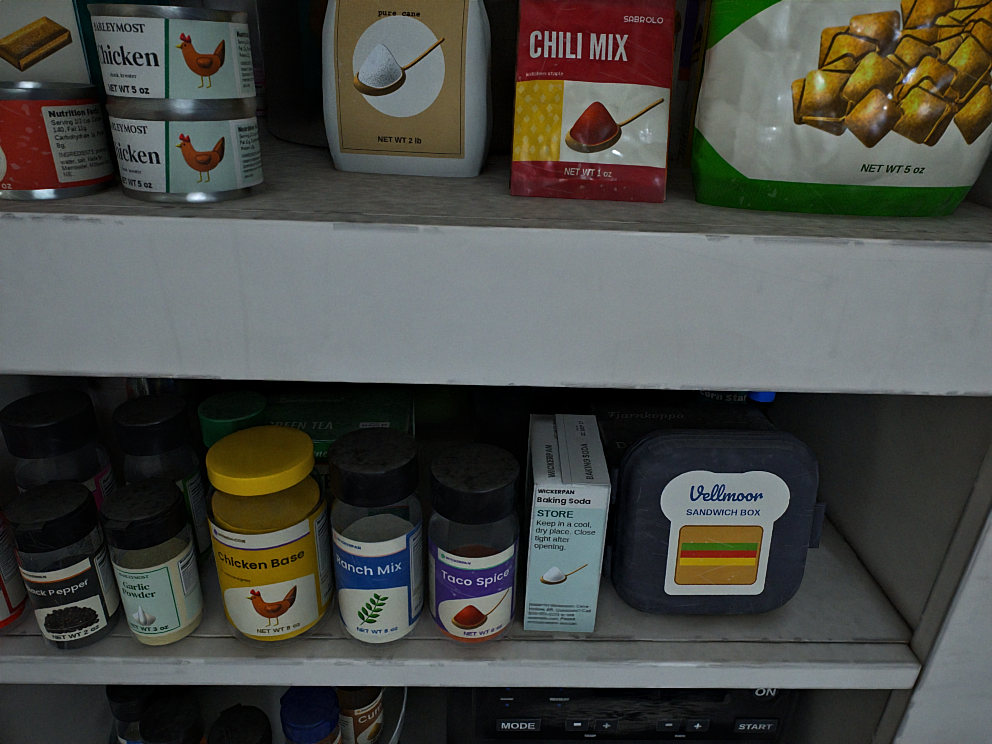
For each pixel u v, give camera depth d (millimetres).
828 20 314
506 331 331
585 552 425
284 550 401
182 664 423
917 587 464
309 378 340
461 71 403
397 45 400
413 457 395
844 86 323
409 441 410
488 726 547
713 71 346
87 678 427
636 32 375
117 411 442
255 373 338
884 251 318
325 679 432
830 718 574
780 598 458
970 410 418
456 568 409
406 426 540
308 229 308
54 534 387
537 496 409
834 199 357
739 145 348
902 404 486
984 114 335
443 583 419
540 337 333
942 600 425
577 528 417
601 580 500
